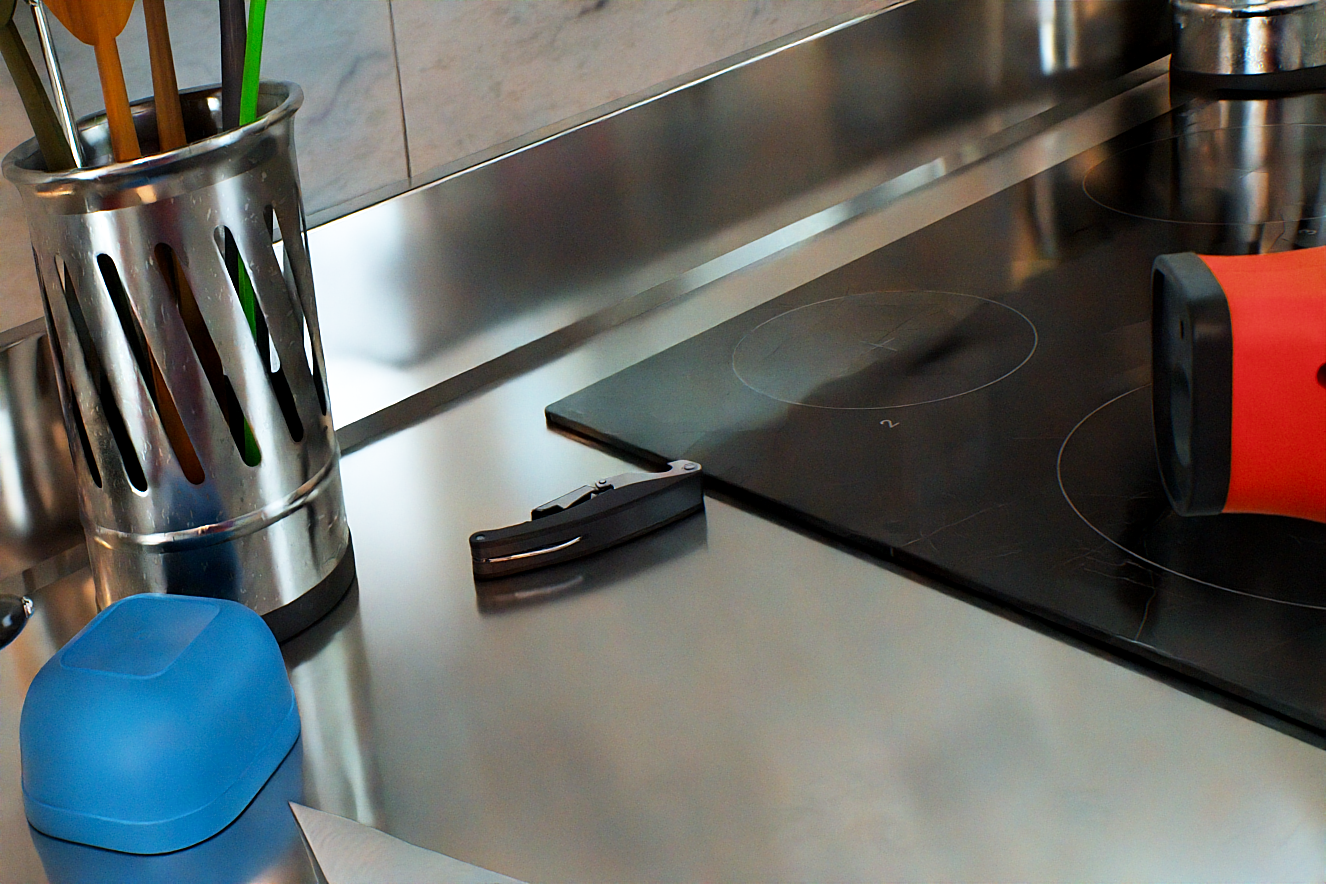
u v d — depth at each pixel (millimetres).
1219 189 895
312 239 826
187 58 800
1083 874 449
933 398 734
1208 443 350
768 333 849
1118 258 837
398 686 620
